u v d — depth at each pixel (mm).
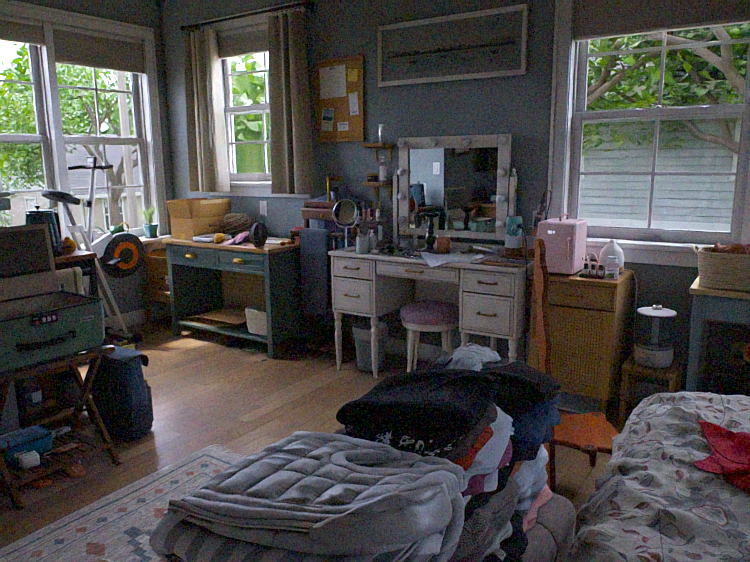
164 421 3046
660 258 3034
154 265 4783
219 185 4556
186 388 3495
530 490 1340
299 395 3374
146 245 4872
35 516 2221
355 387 3487
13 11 3884
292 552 781
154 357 4063
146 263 4825
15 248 2493
